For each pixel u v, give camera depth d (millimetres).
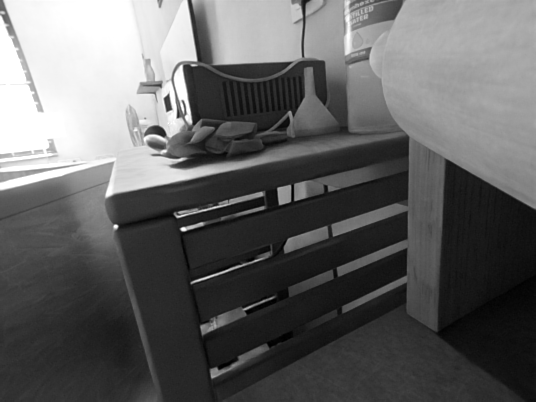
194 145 285
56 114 2852
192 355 239
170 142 294
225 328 259
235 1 936
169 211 209
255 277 257
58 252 589
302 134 433
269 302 932
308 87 442
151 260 209
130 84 3374
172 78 426
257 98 492
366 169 488
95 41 3154
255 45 880
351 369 134
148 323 217
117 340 737
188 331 233
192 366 241
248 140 295
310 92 443
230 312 781
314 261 283
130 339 786
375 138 308
